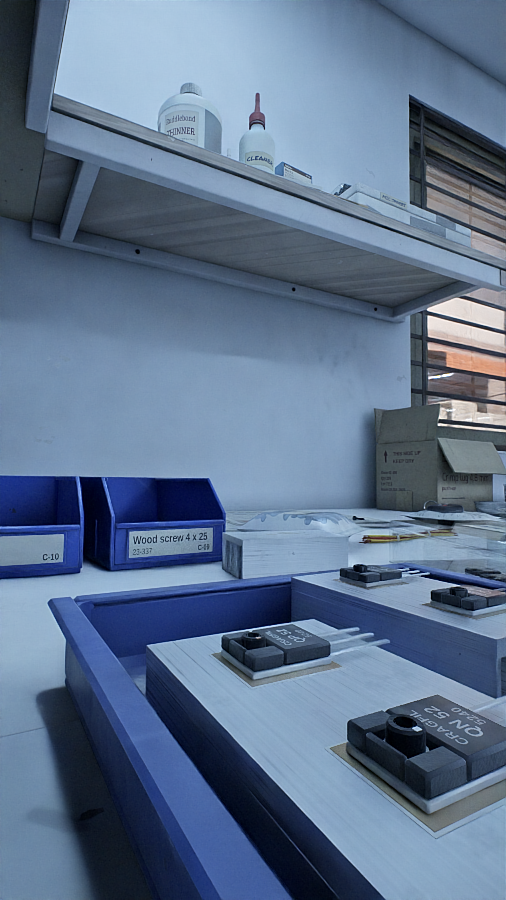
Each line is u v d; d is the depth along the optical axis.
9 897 0.086
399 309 1.328
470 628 0.135
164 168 0.711
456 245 1.016
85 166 0.708
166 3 1.089
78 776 0.120
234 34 1.172
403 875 0.050
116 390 0.994
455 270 1.019
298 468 1.204
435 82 1.526
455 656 0.136
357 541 0.591
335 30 1.332
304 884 0.059
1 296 0.899
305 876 0.058
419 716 0.073
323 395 1.253
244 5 1.190
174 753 0.079
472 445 1.169
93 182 0.747
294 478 1.197
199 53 1.124
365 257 1.049
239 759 0.074
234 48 1.171
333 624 0.179
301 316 1.230
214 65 1.142
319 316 1.258
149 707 0.094
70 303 0.958
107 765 0.115
